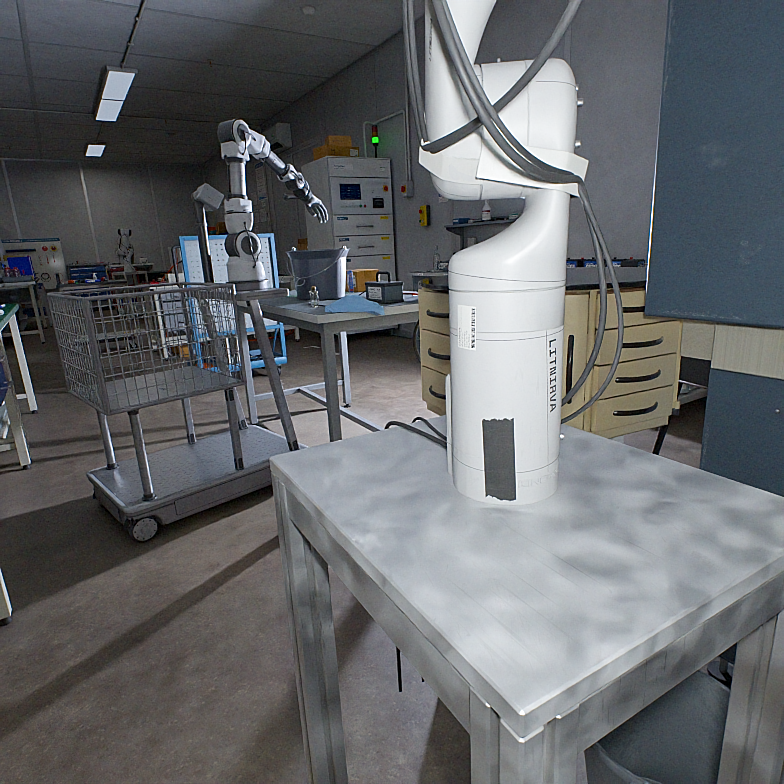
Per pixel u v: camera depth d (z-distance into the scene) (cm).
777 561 34.9
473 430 42.9
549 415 42.1
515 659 27.4
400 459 53.6
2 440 273.1
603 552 36.2
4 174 1028.5
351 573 41.0
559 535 38.5
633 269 155.3
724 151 83.9
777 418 99.0
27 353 627.1
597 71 347.9
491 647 28.2
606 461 50.6
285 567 58.3
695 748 95.9
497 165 36.5
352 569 40.7
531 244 37.6
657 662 30.0
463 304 40.9
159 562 183.4
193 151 1054.9
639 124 330.5
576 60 359.4
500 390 40.8
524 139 36.0
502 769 26.5
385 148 572.4
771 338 97.4
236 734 116.3
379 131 576.3
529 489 43.0
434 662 31.4
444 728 115.2
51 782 107.7
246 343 306.2
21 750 115.1
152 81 623.5
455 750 110.1
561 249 38.4
